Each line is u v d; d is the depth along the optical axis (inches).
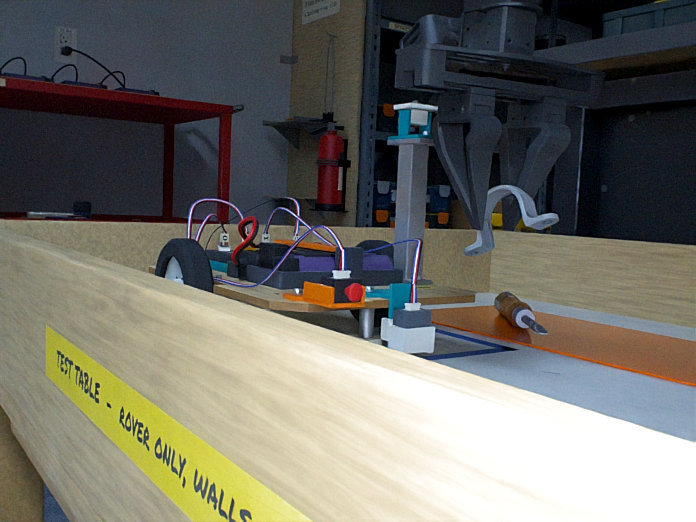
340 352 5.94
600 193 44.94
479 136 17.73
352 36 97.35
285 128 107.60
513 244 41.45
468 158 18.17
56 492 20.47
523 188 19.28
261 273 23.23
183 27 100.80
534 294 40.21
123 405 10.27
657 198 41.76
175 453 8.63
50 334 14.03
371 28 95.30
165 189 99.68
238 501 7.22
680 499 3.36
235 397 7.28
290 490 6.38
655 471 3.52
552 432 4.05
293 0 110.25
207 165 104.75
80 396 12.22
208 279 23.16
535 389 20.10
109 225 29.85
